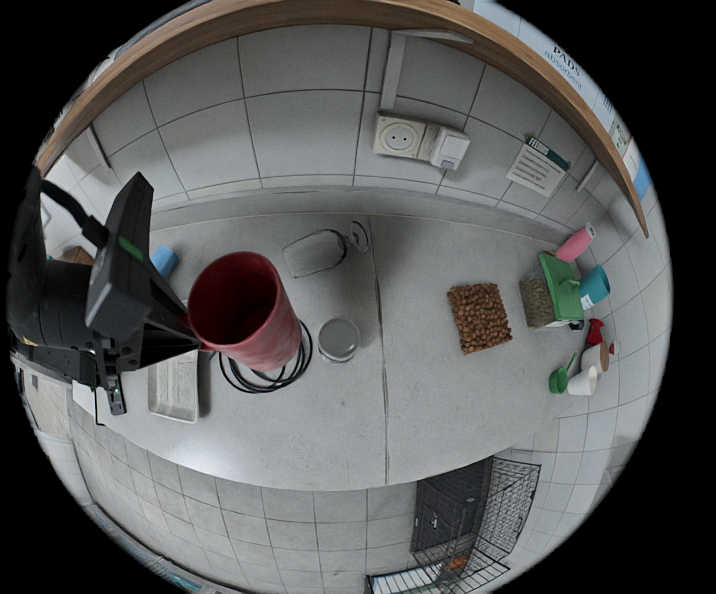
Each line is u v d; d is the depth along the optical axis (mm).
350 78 234
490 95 208
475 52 98
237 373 360
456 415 347
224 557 517
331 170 427
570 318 303
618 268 304
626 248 237
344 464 310
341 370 379
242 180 427
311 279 447
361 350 395
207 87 202
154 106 186
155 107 189
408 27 88
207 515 725
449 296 429
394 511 861
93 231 51
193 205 443
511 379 373
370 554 677
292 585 435
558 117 164
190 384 338
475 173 401
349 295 437
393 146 340
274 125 315
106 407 276
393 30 127
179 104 211
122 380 319
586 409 393
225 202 456
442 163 324
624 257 258
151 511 568
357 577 533
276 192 449
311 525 804
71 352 168
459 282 462
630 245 208
